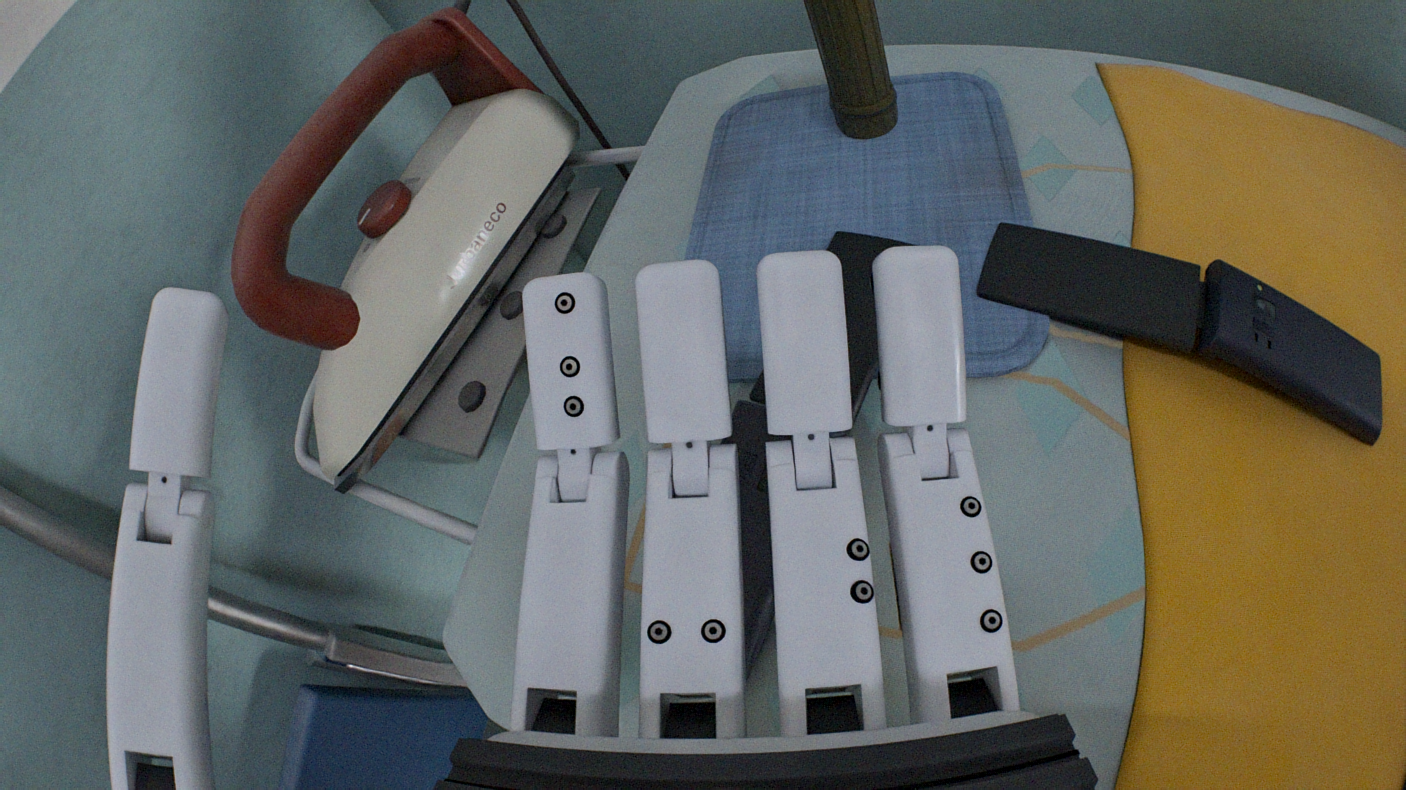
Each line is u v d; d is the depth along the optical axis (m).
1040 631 0.146
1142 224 0.183
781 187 0.249
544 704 0.080
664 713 0.077
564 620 0.082
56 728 0.171
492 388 0.281
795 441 0.095
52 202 0.177
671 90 0.416
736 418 0.187
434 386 0.300
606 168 0.527
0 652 0.141
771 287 0.090
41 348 0.188
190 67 0.244
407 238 0.268
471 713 0.488
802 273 0.089
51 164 0.168
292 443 0.388
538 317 0.093
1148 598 0.136
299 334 0.236
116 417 0.248
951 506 0.085
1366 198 0.140
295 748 0.291
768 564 0.169
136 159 0.229
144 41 0.202
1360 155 0.147
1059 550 0.153
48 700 0.171
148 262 0.257
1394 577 0.094
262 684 0.355
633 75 0.410
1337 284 0.139
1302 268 0.148
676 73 0.399
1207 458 0.143
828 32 0.198
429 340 0.282
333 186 0.387
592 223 0.620
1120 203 0.191
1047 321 0.180
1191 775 0.107
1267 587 0.119
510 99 0.293
